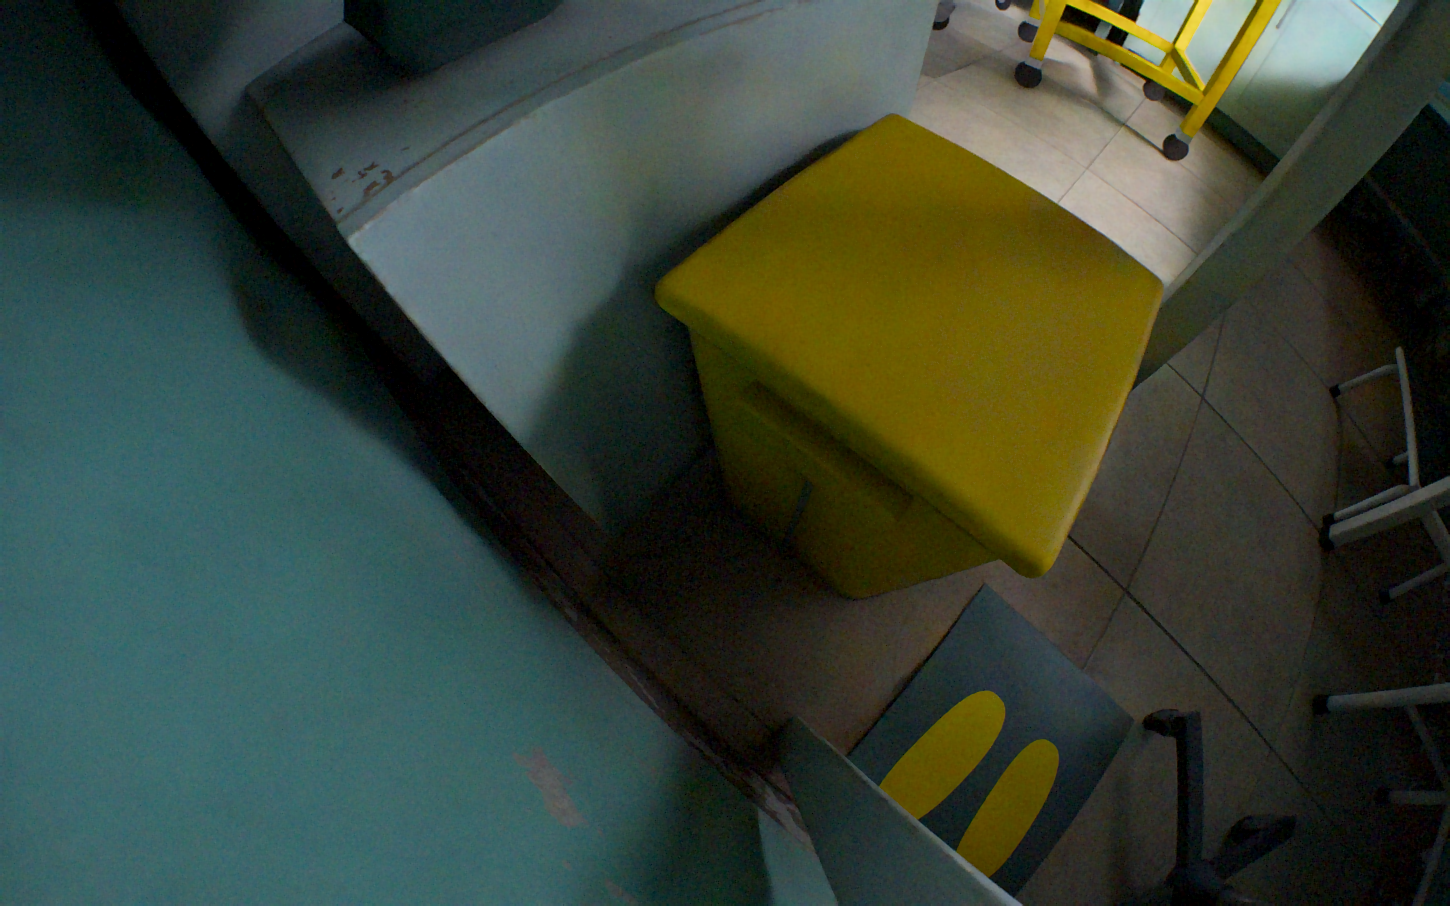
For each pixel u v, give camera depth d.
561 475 0.371
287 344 0.243
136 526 0.061
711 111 0.225
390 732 0.100
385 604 0.151
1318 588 0.516
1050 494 0.208
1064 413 0.223
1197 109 0.749
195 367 0.120
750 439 0.338
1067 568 0.544
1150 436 0.610
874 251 0.257
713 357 0.272
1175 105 1.055
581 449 0.369
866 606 0.532
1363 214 0.896
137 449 0.072
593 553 0.552
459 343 0.213
